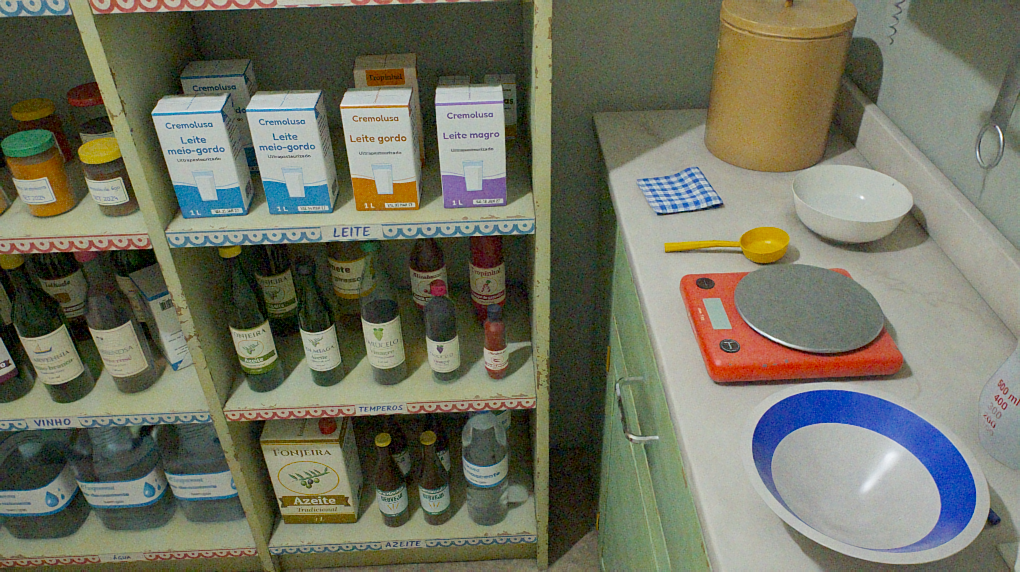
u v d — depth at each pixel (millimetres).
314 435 1496
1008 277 909
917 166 1095
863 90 1296
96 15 986
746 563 677
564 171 1503
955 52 1036
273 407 1375
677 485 834
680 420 812
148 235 1163
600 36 1354
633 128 1355
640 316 1013
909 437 715
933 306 951
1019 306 892
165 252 1179
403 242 1558
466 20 1329
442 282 1315
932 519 657
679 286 966
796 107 1158
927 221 1075
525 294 1618
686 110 1408
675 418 826
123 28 1057
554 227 1575
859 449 732
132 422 1382
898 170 1147
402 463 1659
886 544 645
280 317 1494
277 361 1392
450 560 1696
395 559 1686
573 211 1555
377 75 1202
